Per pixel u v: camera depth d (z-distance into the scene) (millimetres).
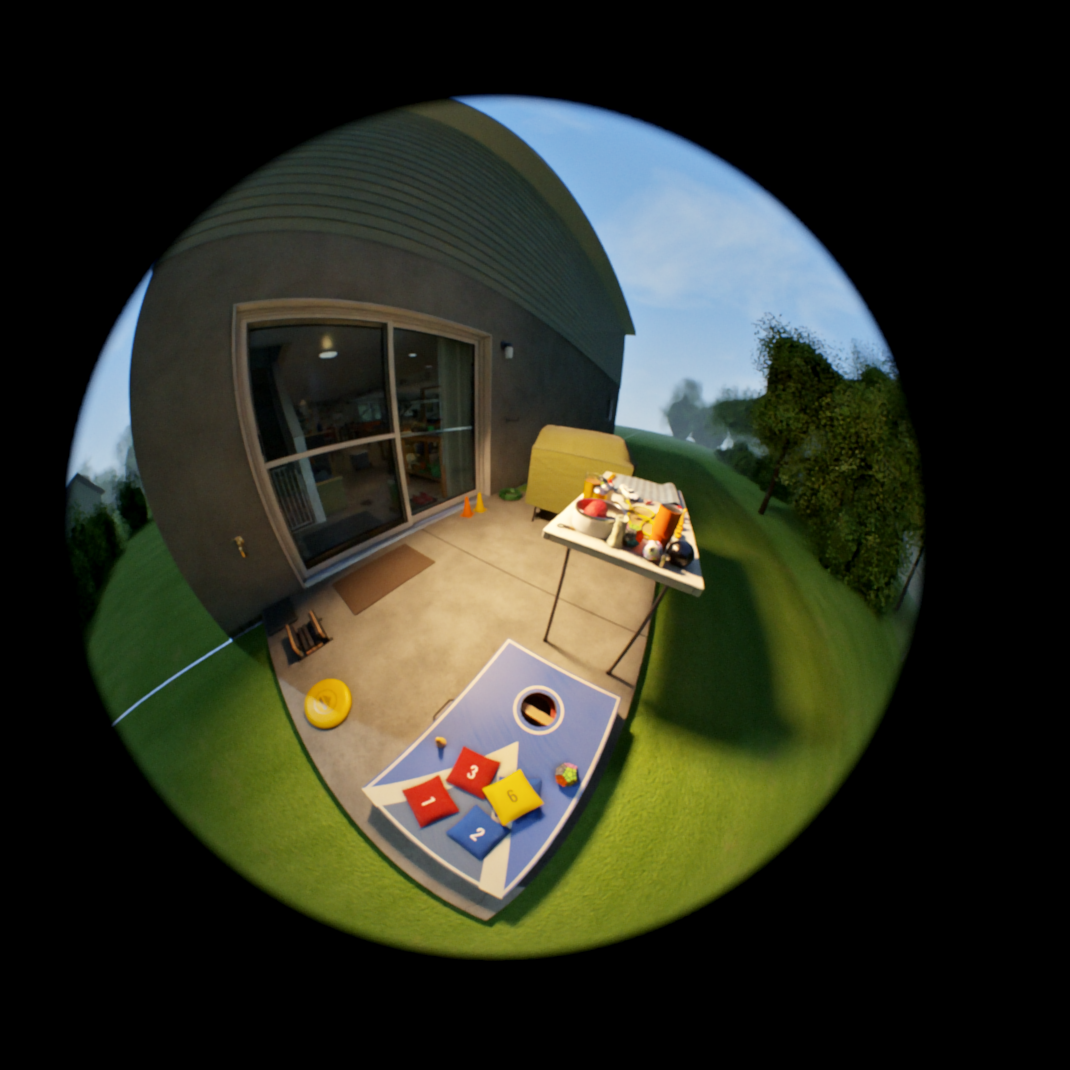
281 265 486
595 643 1174
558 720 711
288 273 559
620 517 722
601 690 805
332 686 843
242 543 983
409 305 1313
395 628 1244
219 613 872
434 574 1697
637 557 699
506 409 2791
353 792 464
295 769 483
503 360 2413
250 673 812
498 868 233
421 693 919
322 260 659
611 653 1107
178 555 604
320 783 475
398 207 675
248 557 1037
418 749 598
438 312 1531
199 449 626
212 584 826
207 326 355
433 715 750
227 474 820
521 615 1375
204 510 735
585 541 786
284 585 1293
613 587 1578
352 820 376
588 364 4661
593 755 573
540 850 288
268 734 568
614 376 7035
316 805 375
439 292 1433
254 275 397
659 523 679
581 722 694
